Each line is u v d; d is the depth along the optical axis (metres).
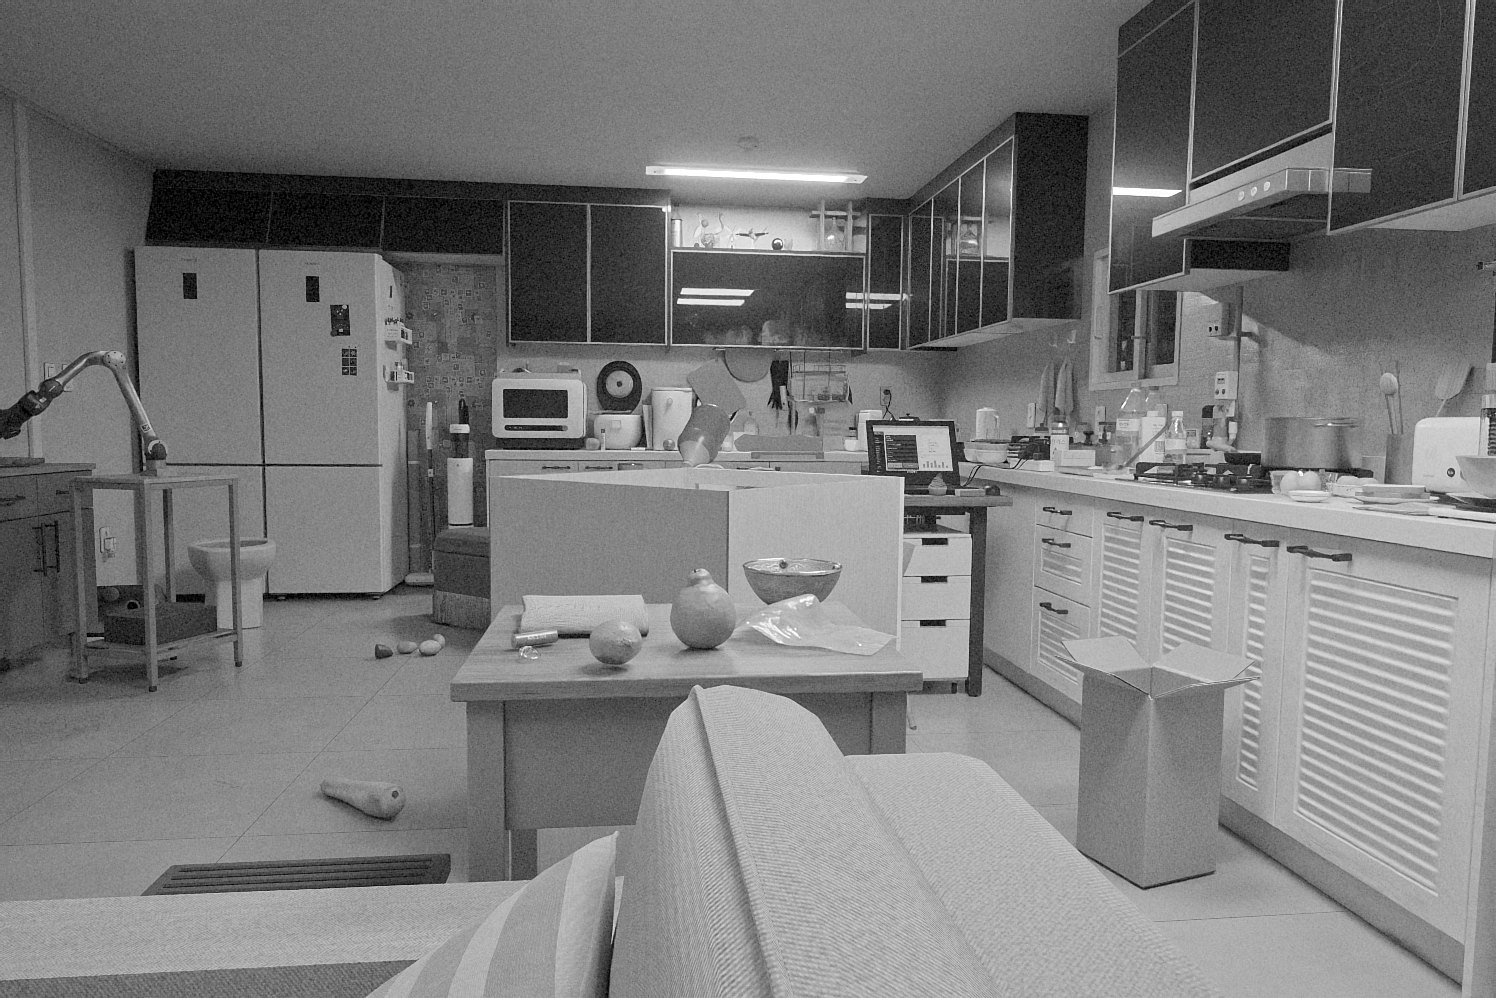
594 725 0.919
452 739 3.016
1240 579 2.278
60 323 4.479
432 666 3.914
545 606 1.133
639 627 1.067
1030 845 0.570
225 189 5.385
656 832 0.541
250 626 4.594
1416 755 1.771
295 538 5.252
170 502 3.928
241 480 5.194
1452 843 1.690
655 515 1.694
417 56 3.657
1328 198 2.320
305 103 4.213
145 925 0.780
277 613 4.955
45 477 3.689
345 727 3.123
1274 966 1.787
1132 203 3.229
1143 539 2.707
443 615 4.679
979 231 4.644
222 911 0.806
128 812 2.431
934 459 3.813
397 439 5.668
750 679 0.913
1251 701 2.244
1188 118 2.905
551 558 1.857
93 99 4.190
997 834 0.585
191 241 5.277
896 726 0.947
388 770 2.743
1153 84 3.100
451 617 4.646
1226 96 2.720
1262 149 2.563
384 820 2.399
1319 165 2.358
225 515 5.199
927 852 0.560
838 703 0.946
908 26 3.336
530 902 0.625
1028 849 0.565
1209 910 1.993
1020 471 3.516
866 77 3.828
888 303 5.893
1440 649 1.718
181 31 3.445
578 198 5.624
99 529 4.808
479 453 6.001
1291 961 1.804
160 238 5.259
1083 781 2.235
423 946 0.753
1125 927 0.478
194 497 5.172
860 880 0.399
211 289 5.099
